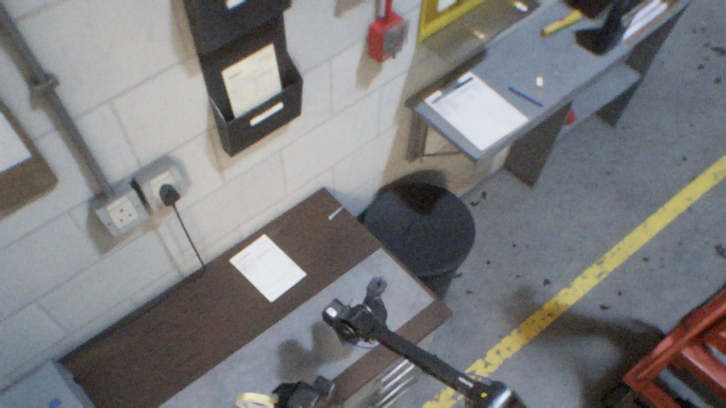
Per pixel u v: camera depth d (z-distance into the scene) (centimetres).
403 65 174.1
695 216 276.8
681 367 238.2
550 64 195.2
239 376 163.0
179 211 154.5
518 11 174.5
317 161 180.0
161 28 113.5
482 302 257.6
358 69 161.5
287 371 163.6
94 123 118.7
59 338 160.0
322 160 181.4
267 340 167.8
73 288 149.3
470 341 249.5
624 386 224.8
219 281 176.4
